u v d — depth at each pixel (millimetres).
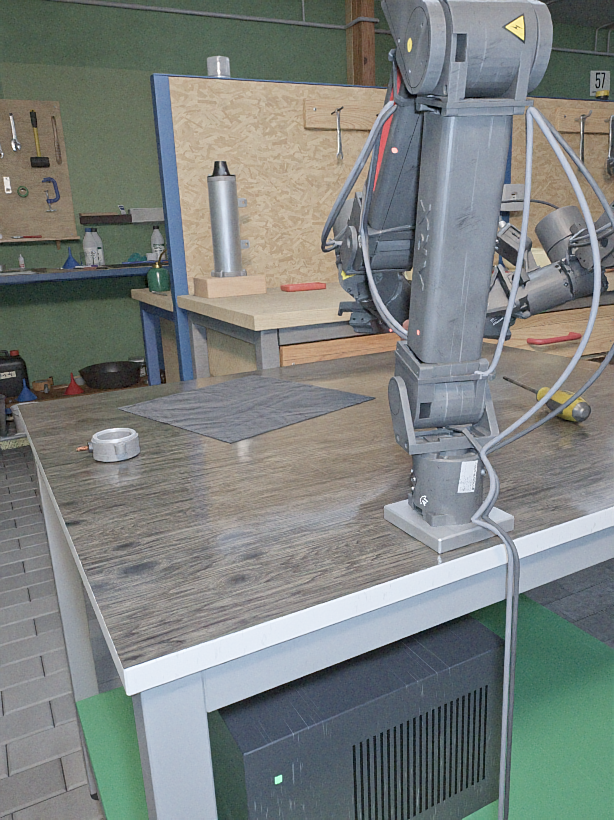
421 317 527
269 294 1778
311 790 779
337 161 1996
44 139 3950
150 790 470
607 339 1855
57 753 1391
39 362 4234
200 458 793
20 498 2786
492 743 922
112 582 517
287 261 1996
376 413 950
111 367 4393
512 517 568
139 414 999
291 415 956
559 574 611
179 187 1807
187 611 472
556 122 2320
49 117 3936
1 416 3598
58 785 1310
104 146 4121
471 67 430
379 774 828
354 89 1969
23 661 1703
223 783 826
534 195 2363
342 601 483
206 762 469
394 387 565
